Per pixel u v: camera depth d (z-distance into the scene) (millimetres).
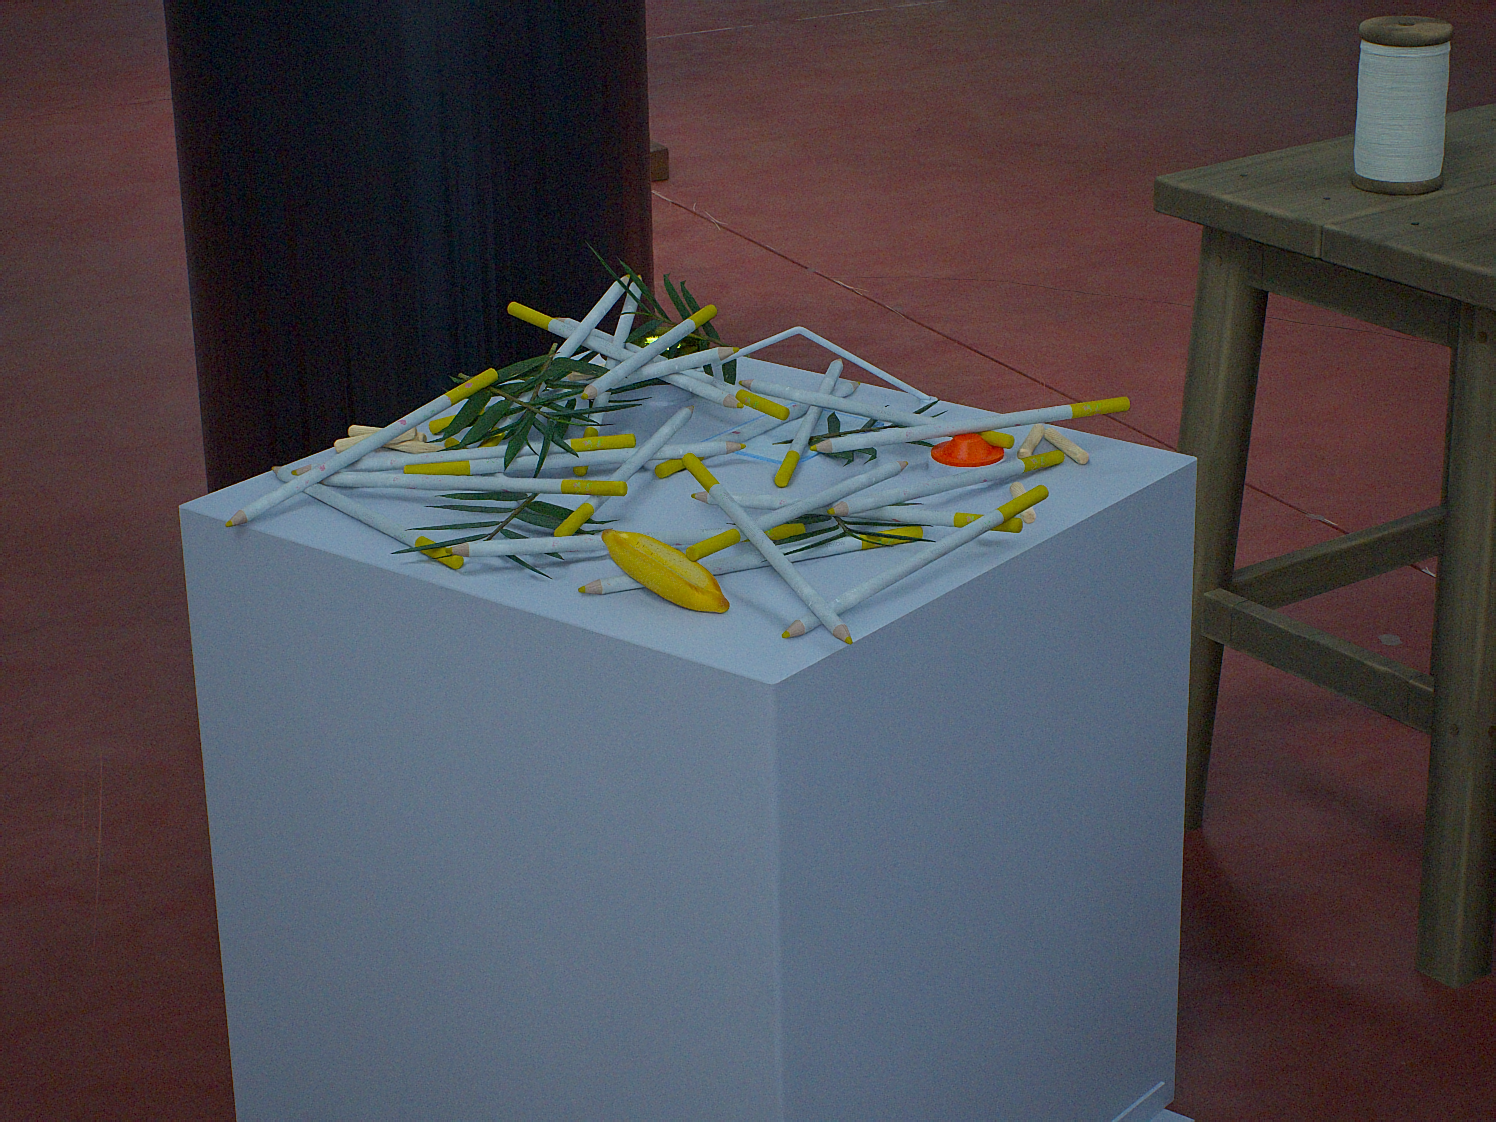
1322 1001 2059
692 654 1533
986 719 1662
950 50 4889
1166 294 3605
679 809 1563
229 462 2467
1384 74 2044
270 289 2365
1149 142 4297
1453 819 2044
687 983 1599
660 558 1603
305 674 1719
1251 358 2162
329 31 2266
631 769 1576
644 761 1568
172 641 2680
